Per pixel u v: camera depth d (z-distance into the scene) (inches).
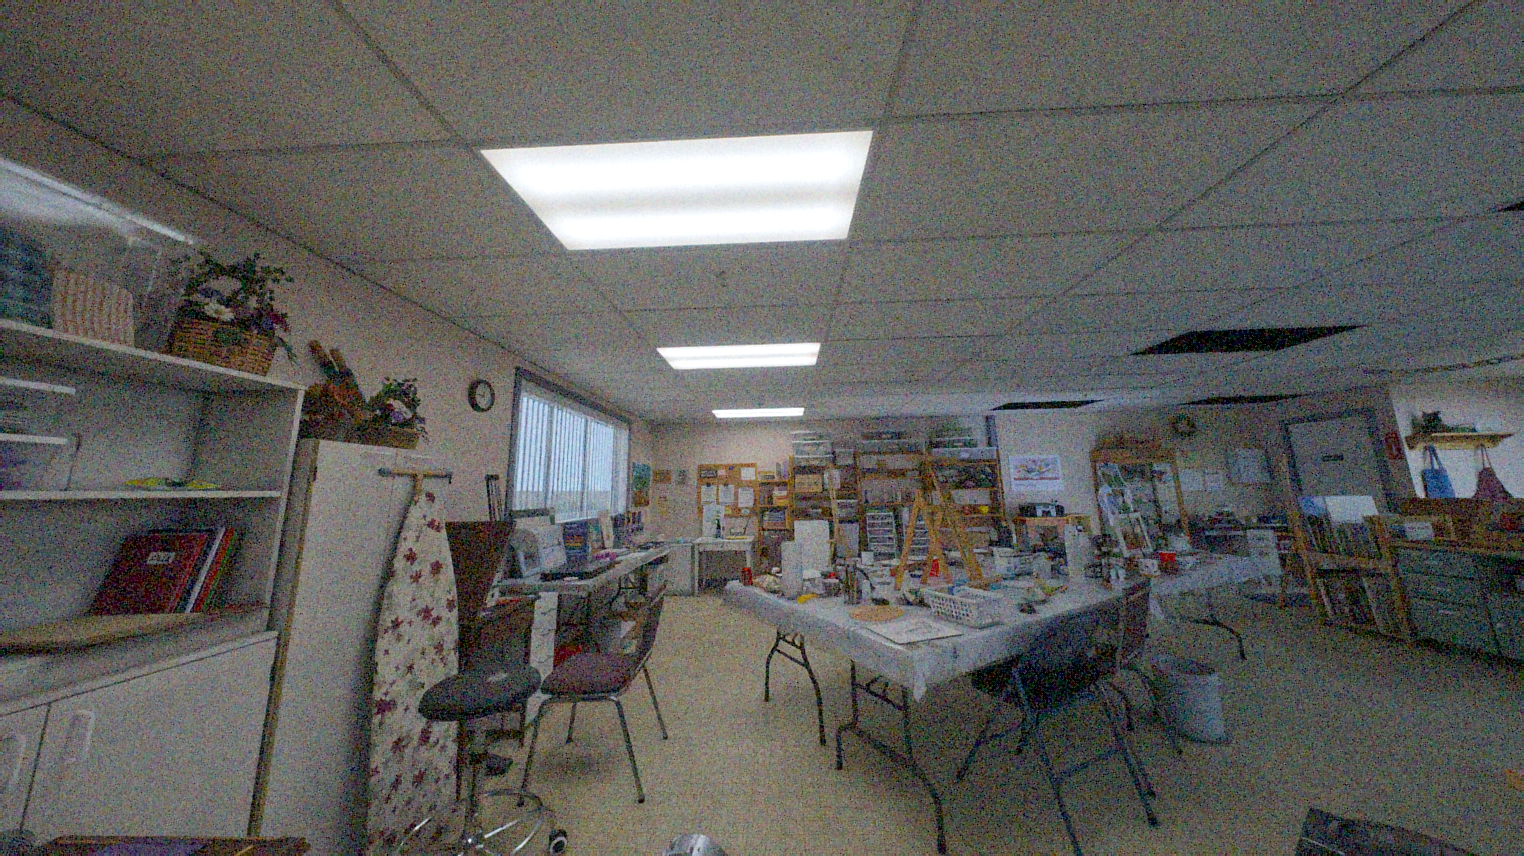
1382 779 75.04
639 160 53.47
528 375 130.93
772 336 114.95
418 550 68.12
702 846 50.70
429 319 95.23
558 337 112.34
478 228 66.20
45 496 37.25
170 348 49.14
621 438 216.47
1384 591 142.42
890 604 86.15
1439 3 37.61
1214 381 176.80
